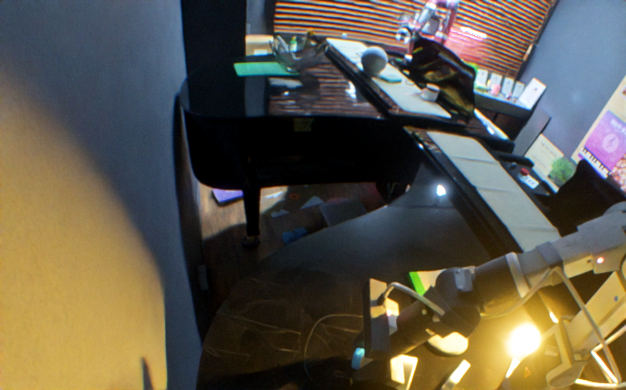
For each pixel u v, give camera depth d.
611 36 1.775
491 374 0.683
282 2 1.652
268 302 0.627
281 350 0.591
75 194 0.231
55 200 0.194
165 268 0.671
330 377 0.592
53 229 0.193
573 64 2.229
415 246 0.796
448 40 2.287
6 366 0.130
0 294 0.128
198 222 1.816
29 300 0.159
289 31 1.880
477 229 0.902
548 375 0.566
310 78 1.208
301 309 0.638
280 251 0.689
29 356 0.155
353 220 0.786
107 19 0.255
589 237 0.329
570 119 2.550
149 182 0.563
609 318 0.422
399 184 2.183
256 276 0.647
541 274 0.364
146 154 0.538
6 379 0.129
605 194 0.987
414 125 1.205
